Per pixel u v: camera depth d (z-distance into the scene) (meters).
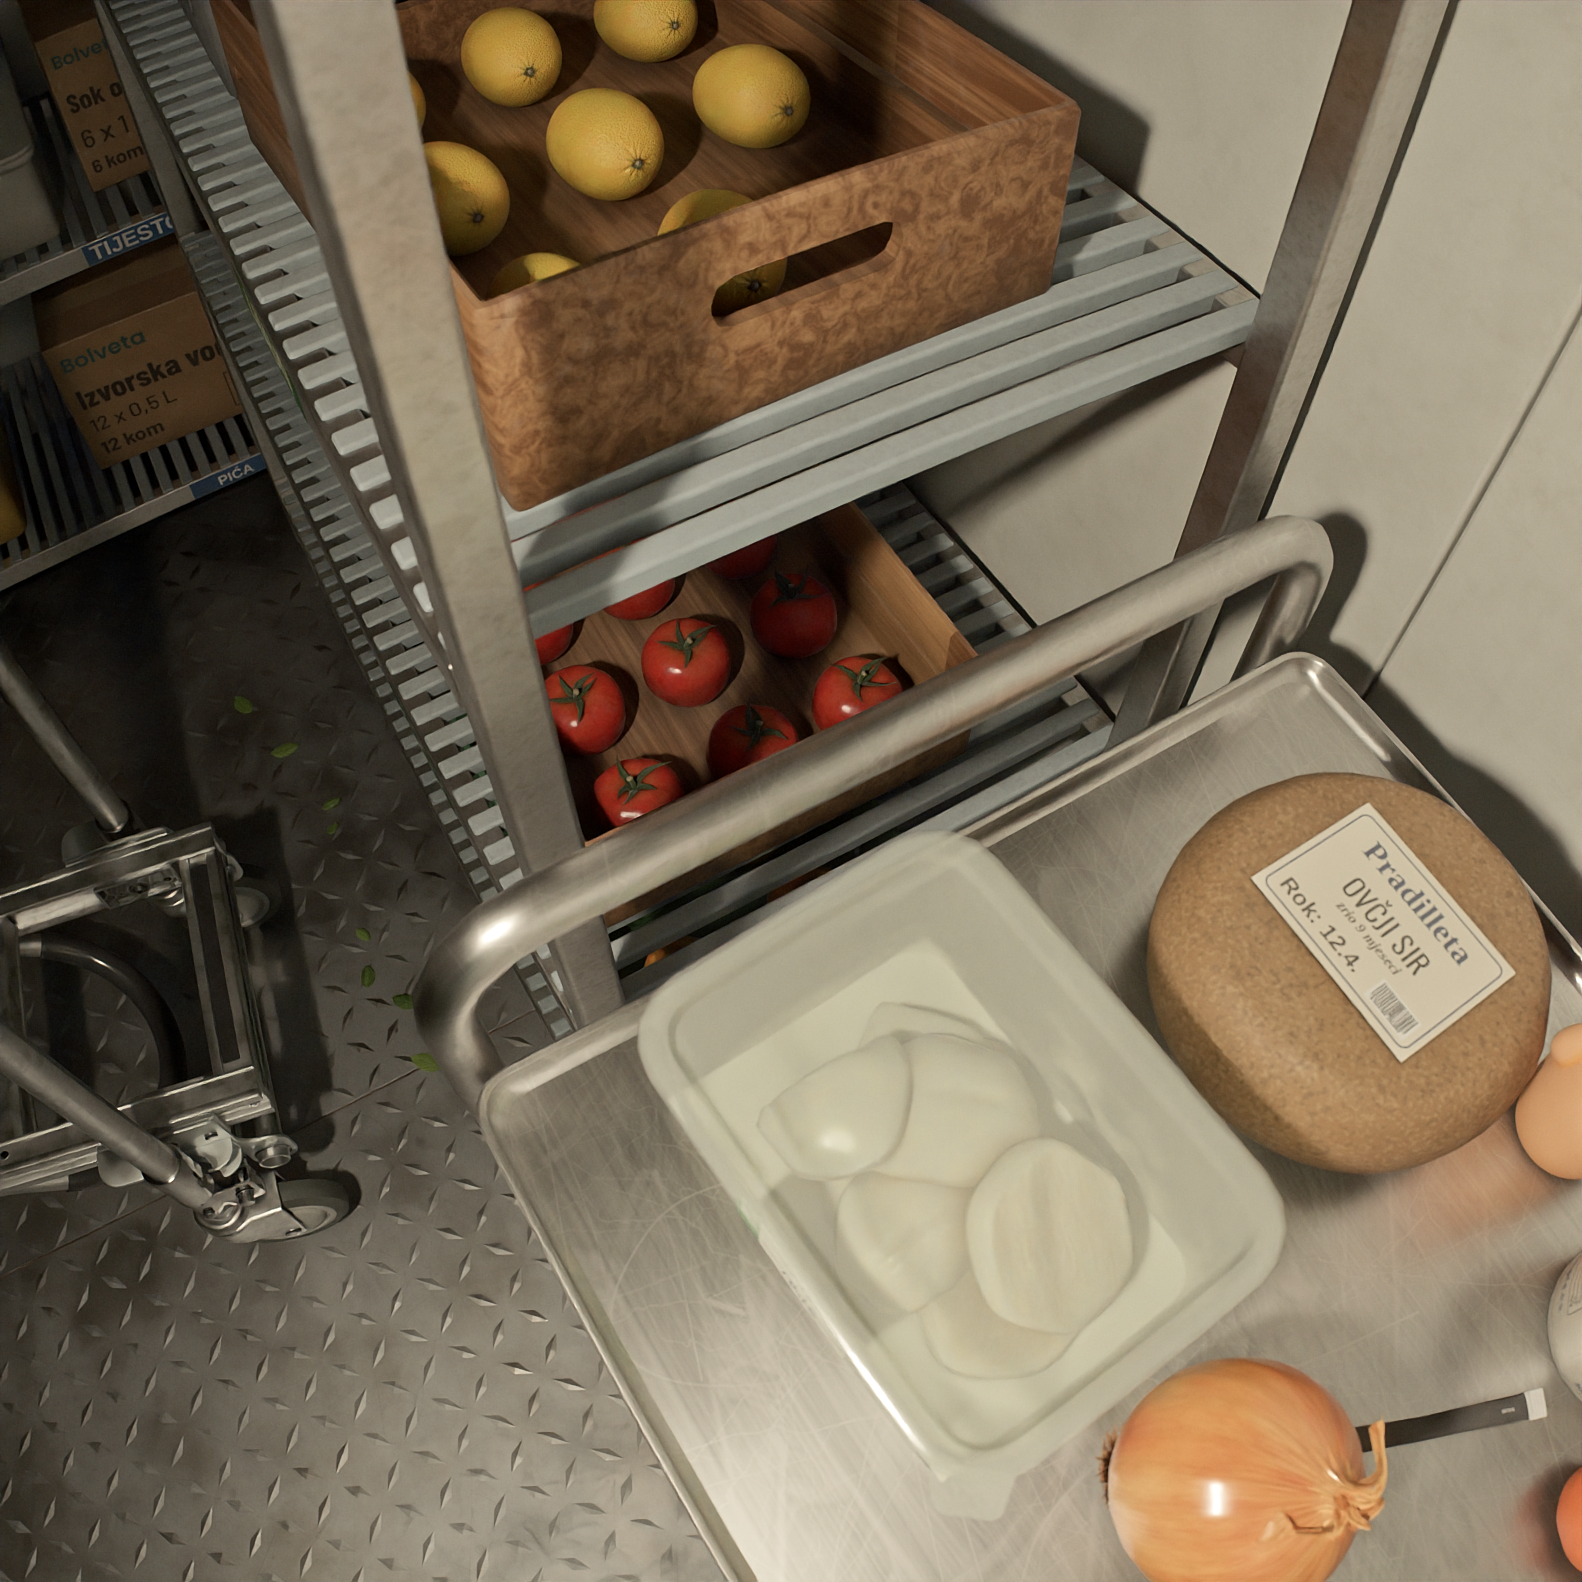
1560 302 0.512
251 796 1.616
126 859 1.258
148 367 1.623
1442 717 0.702
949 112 0.628
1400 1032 0.483
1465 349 0.573
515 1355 1.271
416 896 1.543
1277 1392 0.409
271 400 1.191
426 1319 1.288
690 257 0.507
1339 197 0.538
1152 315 0.643
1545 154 0.481
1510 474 0.584
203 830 1.275
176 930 1.518
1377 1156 0.485
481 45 0.688
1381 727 0.636
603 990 0.762
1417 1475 0.463
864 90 0.680
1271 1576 0.381
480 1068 0.539
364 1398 1.243
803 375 0.597
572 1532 1.180
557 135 0.643
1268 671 0.657
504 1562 1.163
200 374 1.674
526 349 0.498
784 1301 0.507
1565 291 0.507
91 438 1.660
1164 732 0.641
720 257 0.515
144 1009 1.330
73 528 1.653
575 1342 1.279
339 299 0.357
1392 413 0.635
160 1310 1.283
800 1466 0.473
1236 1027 0.494
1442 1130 0.477
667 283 0.511
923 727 0.518
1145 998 0.574
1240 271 0.684
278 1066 1.430
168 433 1.720
